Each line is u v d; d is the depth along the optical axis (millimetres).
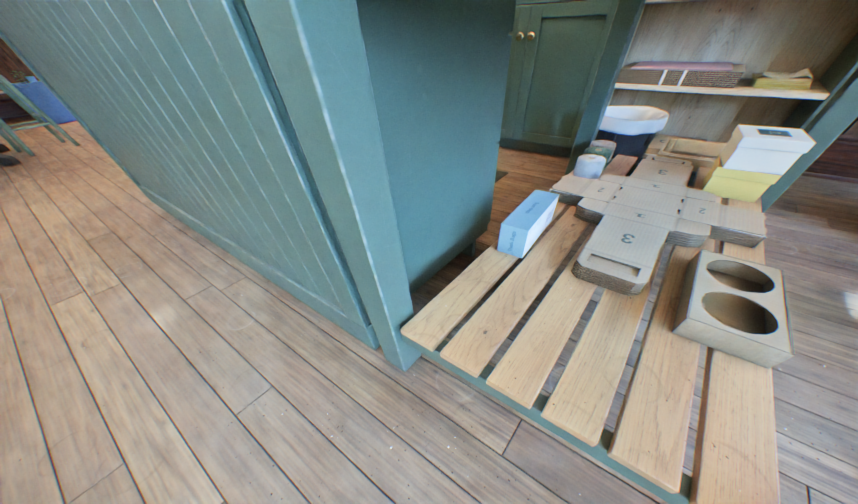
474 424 568
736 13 1157
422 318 534
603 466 506
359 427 572
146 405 623
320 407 605
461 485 494
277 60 240
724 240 673
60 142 2305
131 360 715
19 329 804
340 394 625
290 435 565
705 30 1229
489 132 681
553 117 1493
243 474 518
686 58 1310
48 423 601
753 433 368
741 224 661
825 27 1065
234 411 605
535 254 666
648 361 450
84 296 898
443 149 571
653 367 442
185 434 574
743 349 435
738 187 803
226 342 742
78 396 645
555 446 533
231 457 540
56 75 850
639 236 641
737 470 339
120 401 632
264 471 521
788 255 917
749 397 403
